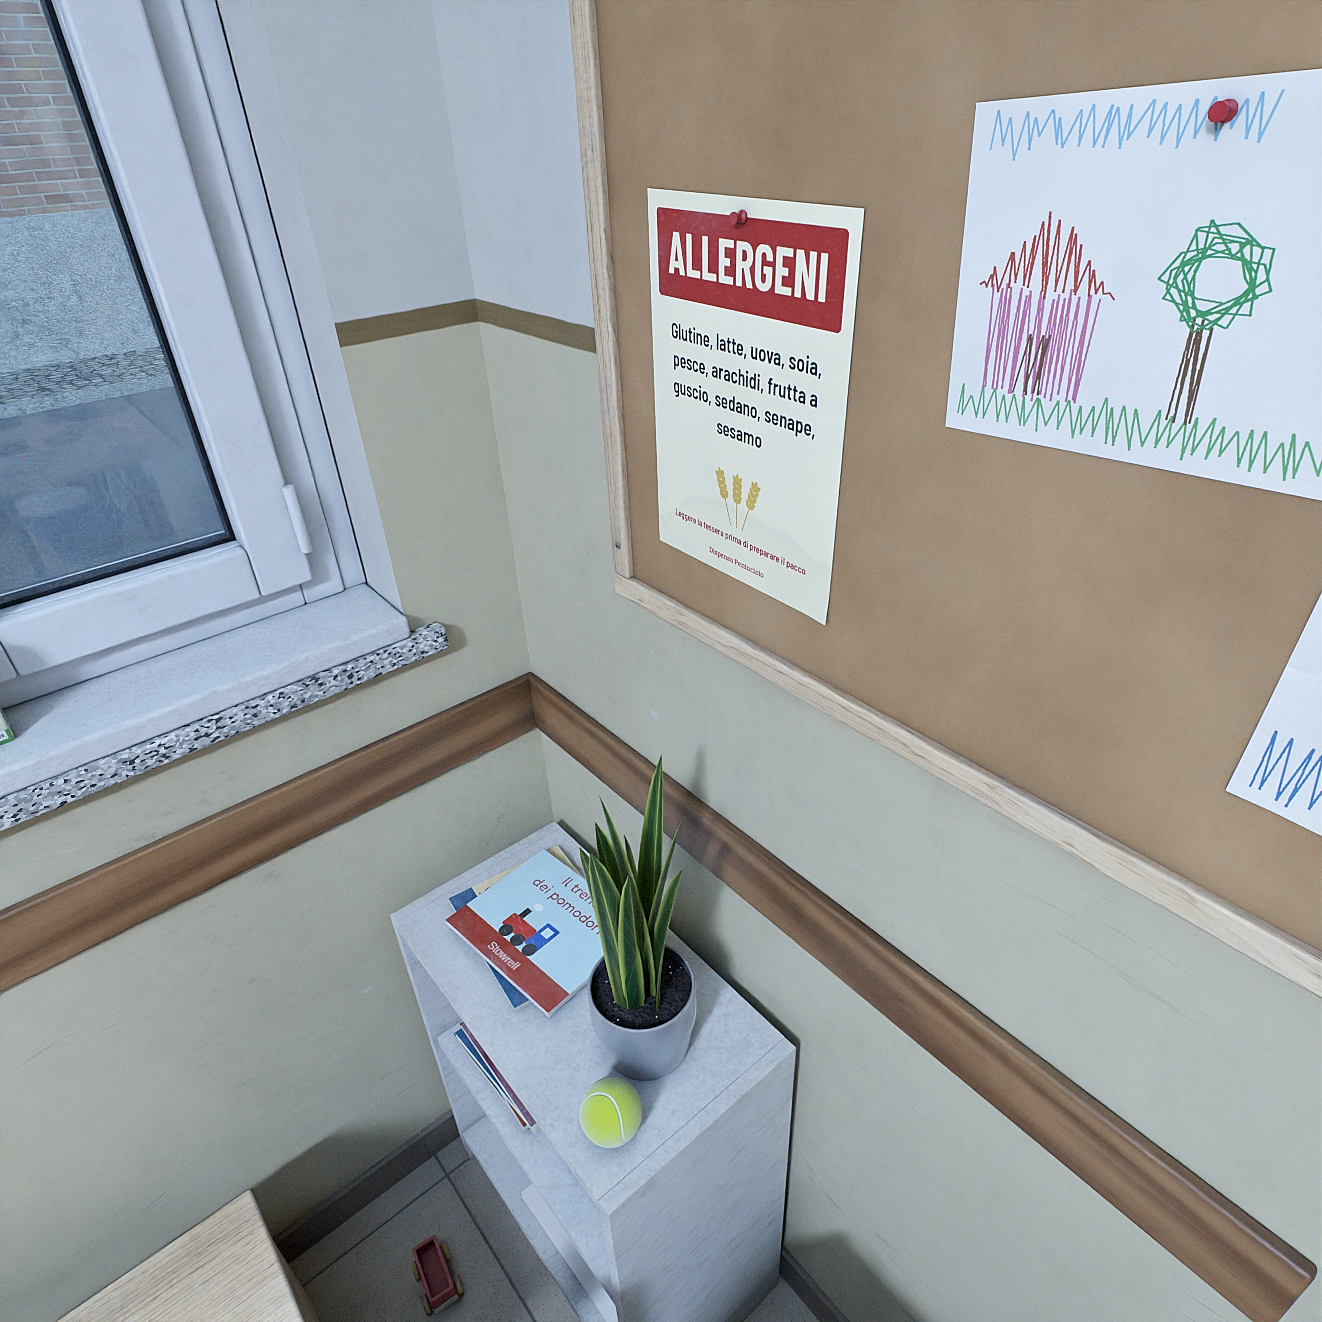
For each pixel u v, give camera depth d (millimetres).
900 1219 992
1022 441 500
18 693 893
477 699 1156
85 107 756
